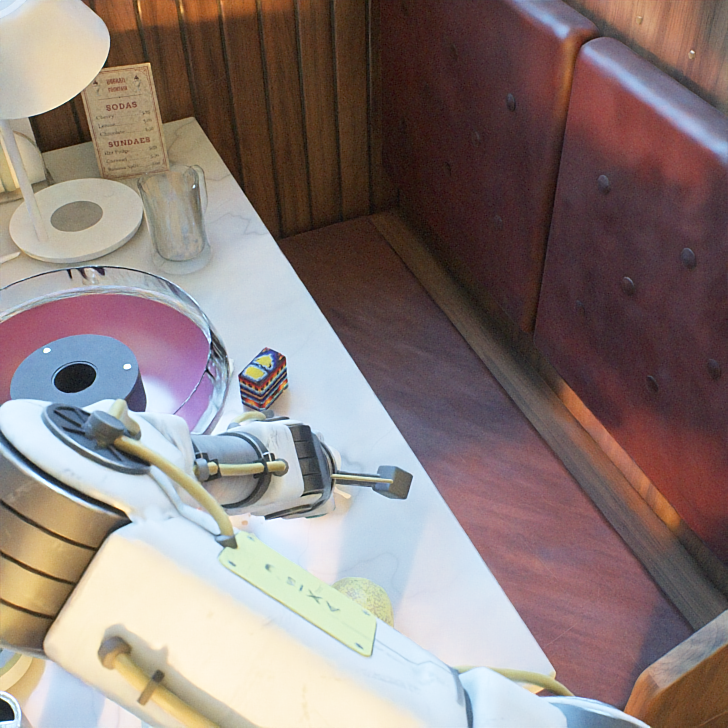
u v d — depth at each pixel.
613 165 1.089
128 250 1.312
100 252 1.291
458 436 1.425
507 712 0.388
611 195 1.111
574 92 1.114
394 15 1.497
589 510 1.326
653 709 1.008
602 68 1.055
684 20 0.993
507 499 1.341
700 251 0.996
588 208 1.165
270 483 0.637
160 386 0.985
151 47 1.479
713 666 1.000
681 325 1.067
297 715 0.366
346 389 1.119
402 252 1.798
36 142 1.498
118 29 1.438
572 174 1.173
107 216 1.341
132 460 0.398
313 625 0.373
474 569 0.942
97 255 1.293
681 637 1.186
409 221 1.867
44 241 1.300
